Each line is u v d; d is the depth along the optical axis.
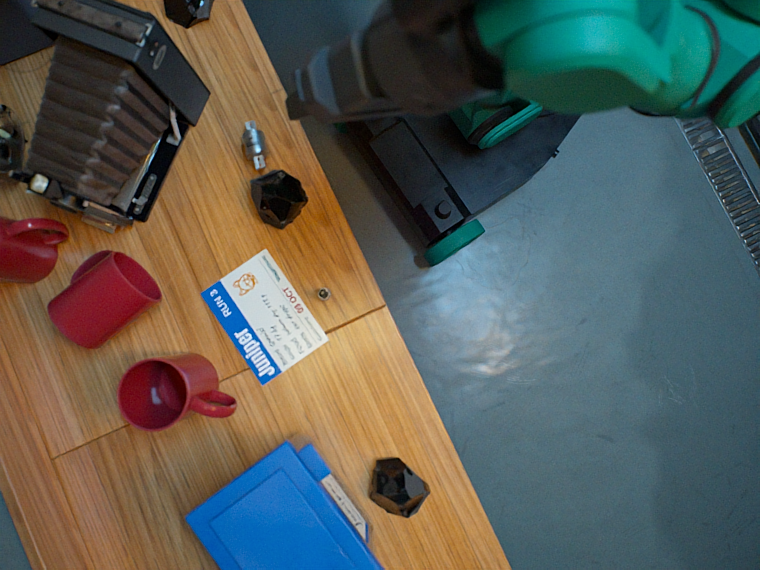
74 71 0.482
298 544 0.448
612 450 1.455
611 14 0.205
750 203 1.514
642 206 1.514
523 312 1.491
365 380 0.590
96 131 0.485
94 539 0.578
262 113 0.619
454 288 1.499
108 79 0.481
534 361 1.479
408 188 1.330
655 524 1.436
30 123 0.621
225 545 0.449
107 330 0.540
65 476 0.584
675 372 1.472
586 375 1.474
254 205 0.609
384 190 1.526
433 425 0.585
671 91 0.339
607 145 1.532
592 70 0.217
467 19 0.252
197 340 0.596
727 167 1.524
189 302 0.600
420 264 1.506
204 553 0.575
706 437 1.455
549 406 1.467
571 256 1.504
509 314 1.491
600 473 1.450
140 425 0.497
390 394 0.588
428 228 1.318
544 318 1.489
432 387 1.476
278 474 0.453
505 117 1.194
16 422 0.560
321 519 0.452
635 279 1.496
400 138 1.342
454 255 1.508
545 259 1.504
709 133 1.590
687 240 1.504
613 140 1.533
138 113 0.525
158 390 0.584
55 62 0.485
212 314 0.598
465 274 1.502
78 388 0.593
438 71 0.276
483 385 1.475
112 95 0.480
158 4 0.632
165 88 0.522
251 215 0.608
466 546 0.573
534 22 0.216
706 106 0.386
